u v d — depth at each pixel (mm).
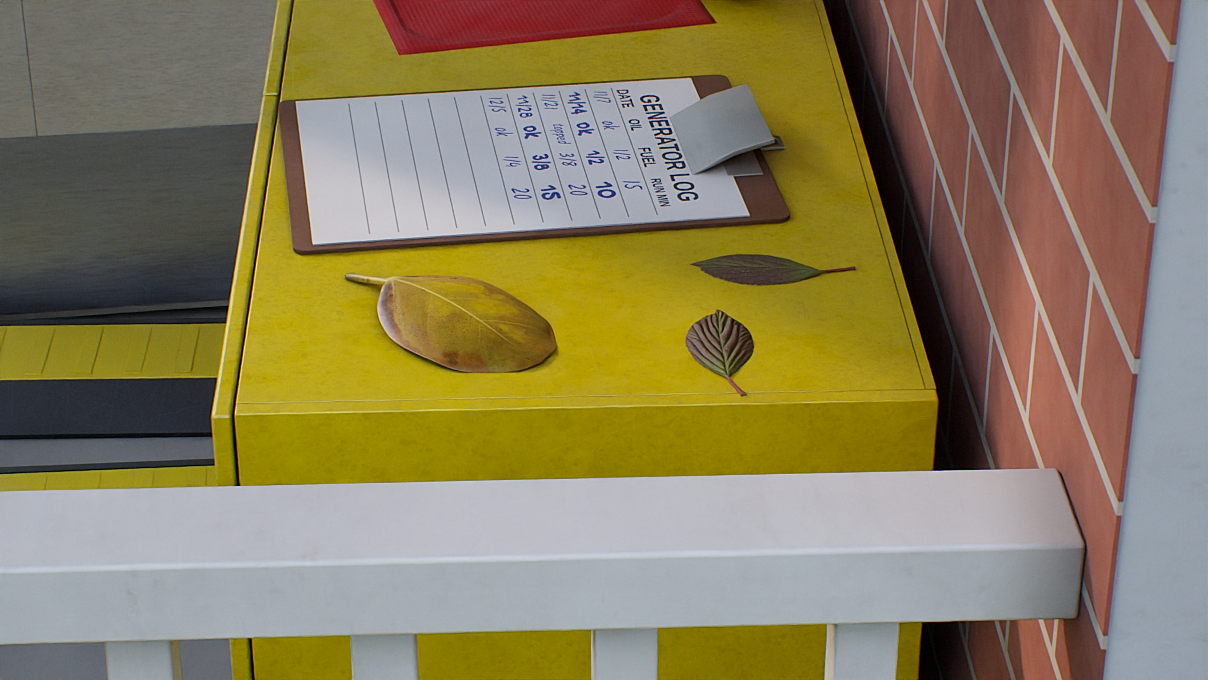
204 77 3231
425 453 1544
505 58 1957
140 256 3334
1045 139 1377
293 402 1538
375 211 1735
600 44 1979
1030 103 1414
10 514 1319
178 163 3280
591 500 1330
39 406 3144
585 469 1554
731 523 1312
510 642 1612
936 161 1719
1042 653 1412
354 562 1285
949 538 1301
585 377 1562
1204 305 1186
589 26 2006
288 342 1597
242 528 1308
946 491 1337
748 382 1557
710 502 1328
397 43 1978
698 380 1559
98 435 3135
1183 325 1190
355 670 1339
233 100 3251
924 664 1810
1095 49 1259
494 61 1952
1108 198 1238
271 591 1291
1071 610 1316
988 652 1569
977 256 1579
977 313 1582
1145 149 1166
